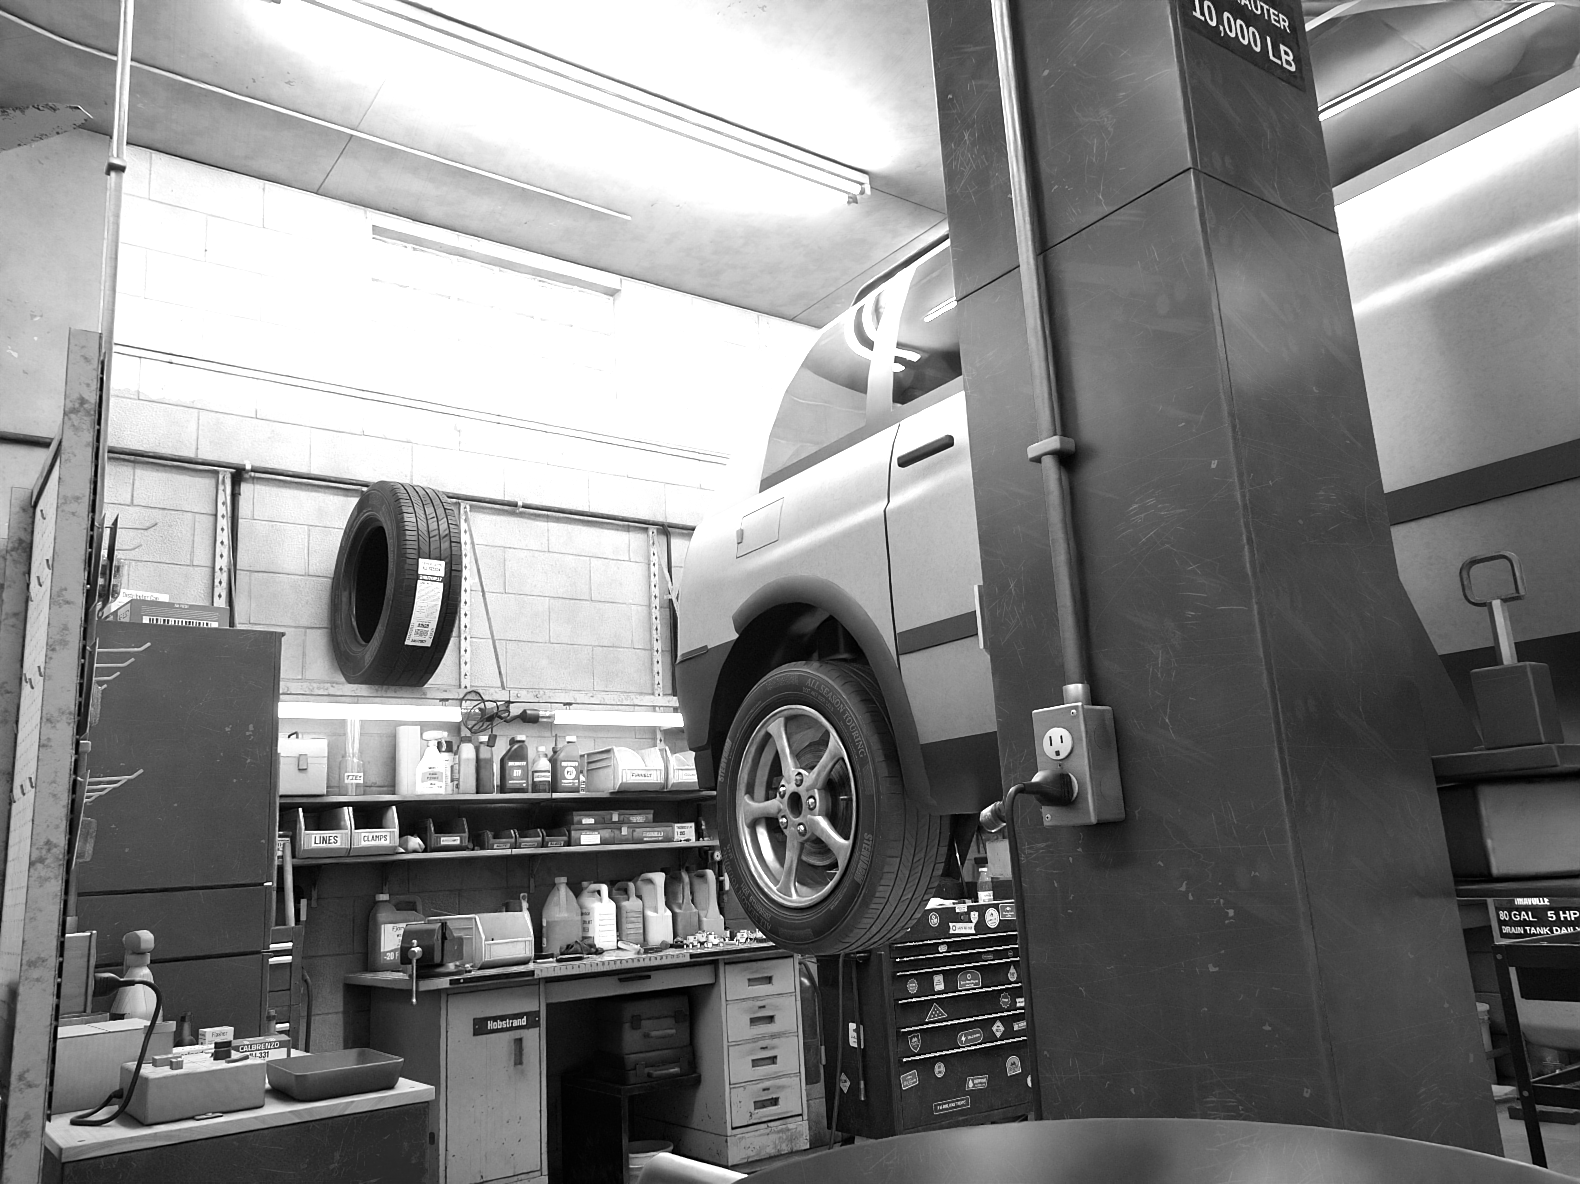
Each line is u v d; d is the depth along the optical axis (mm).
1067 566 1144
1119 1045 1076
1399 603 1143
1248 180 1147
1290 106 1227
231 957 2409
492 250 5568
